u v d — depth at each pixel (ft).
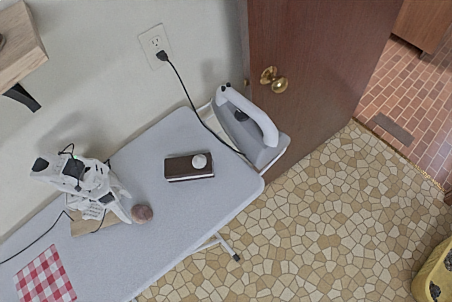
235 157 2.098
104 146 2.269
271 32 1.882
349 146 5.187
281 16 1.811
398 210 4.349
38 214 2.011
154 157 2.187
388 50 6.642
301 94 2.970
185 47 2.149
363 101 5.762
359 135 5.296
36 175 1.448
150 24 1.773
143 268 1.706
